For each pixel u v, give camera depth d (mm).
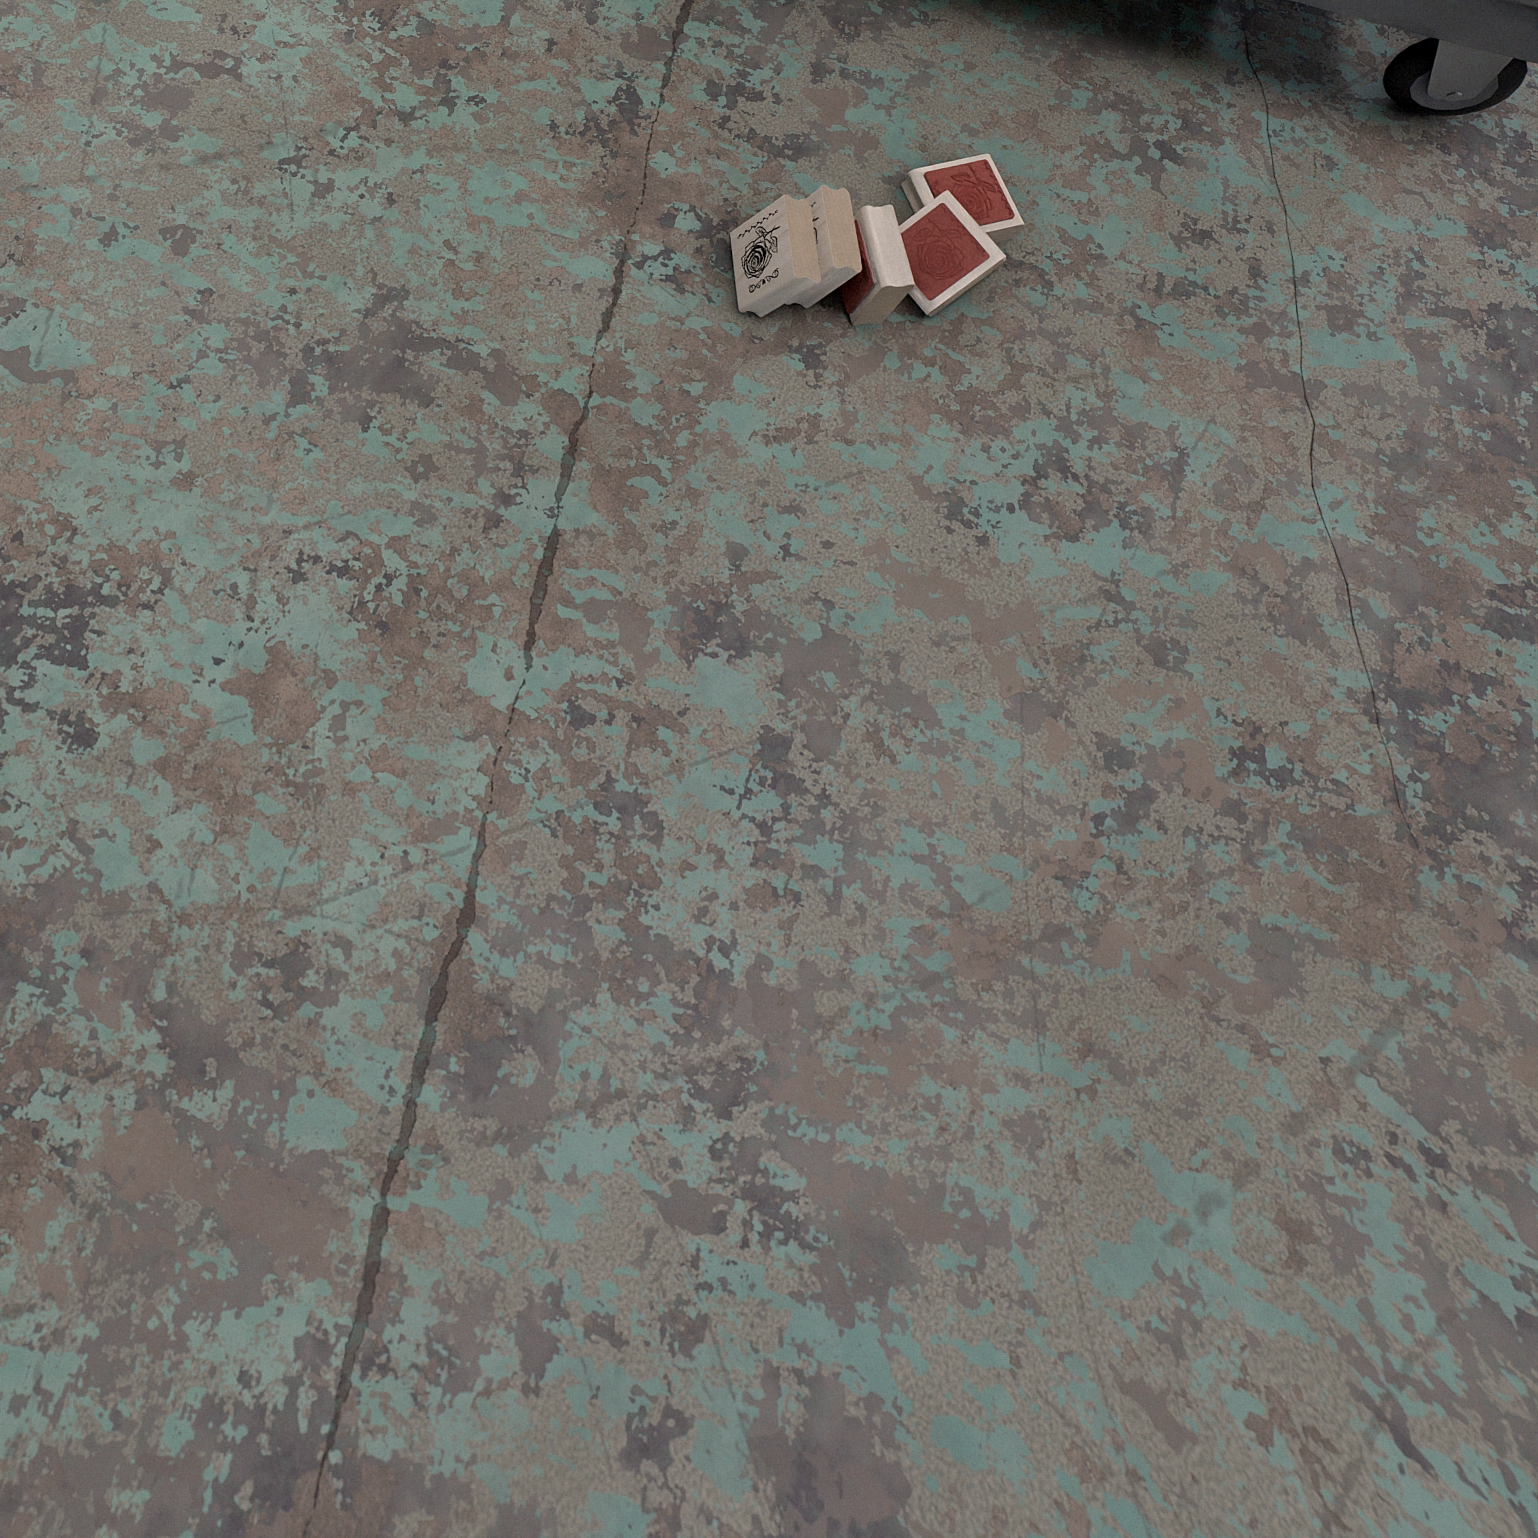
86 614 928
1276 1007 860
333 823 878
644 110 1139
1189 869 894
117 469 975
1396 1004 865
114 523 957
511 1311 768
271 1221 781
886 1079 830
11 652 915
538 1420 748
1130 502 1006
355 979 839
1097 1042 845
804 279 1003
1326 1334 793
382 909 858
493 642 935
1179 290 1089
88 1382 745
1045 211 1115
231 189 1083
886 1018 845
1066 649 955
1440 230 1129
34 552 945
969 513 996
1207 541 996
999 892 882
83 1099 802
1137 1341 782
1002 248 1097
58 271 1042
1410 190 1145
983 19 1201
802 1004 846
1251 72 1191
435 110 1128
